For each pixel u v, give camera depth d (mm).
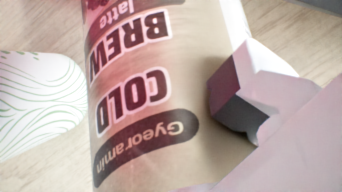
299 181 71
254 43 126
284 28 293
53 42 369
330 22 281
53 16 366
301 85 95
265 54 126
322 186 67
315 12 284
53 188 385
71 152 373
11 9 382
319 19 284
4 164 405
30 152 391
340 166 66
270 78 106
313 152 71
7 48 389
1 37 390
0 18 388
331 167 67
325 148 70
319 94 78
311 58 288
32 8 373
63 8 361
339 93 73
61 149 377
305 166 71
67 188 379
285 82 100
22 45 382
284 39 294
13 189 404
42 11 370
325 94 76
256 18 300
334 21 280
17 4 379
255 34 301
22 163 396
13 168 401
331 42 283
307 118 76
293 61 293
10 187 405
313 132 73
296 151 74
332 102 73
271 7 295
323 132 71
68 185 378
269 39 298
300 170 71
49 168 384
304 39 289
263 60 122
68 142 373
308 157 71
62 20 363
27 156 393
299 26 289
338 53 282
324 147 70
